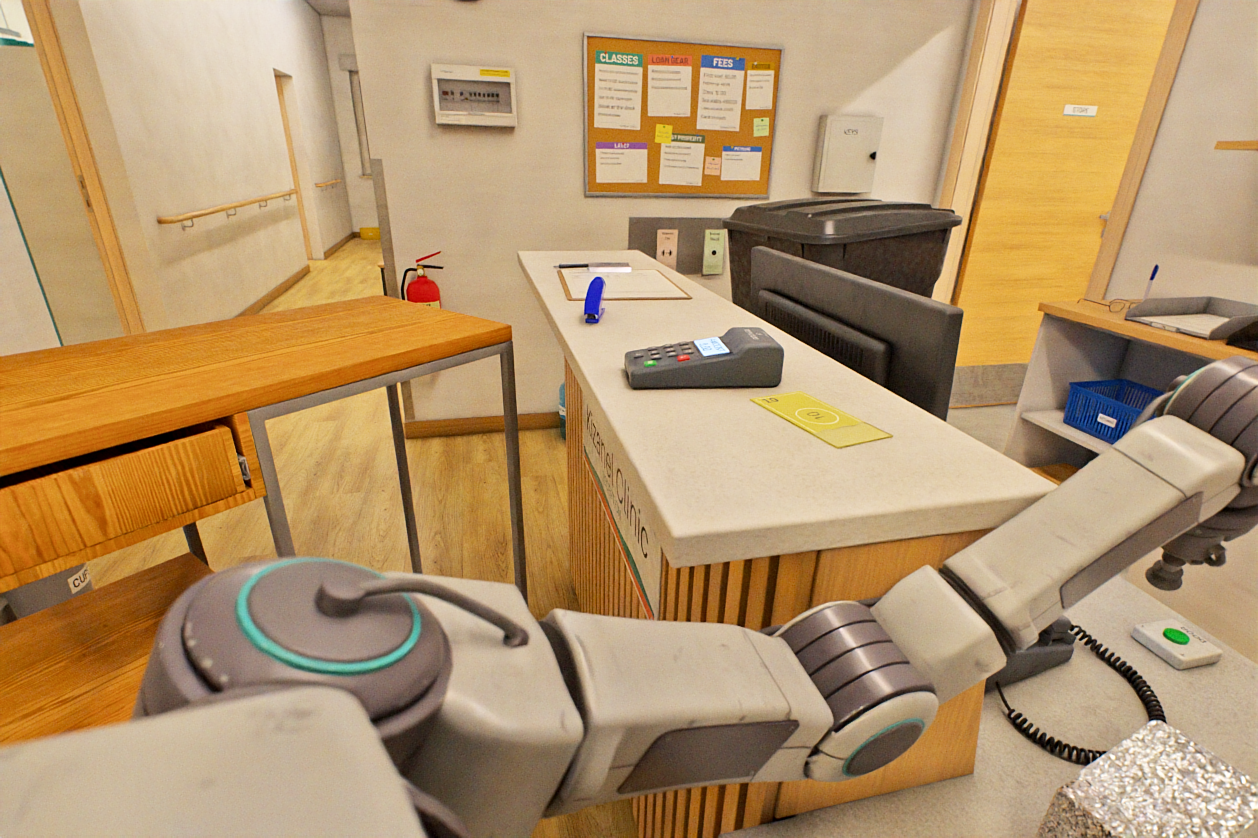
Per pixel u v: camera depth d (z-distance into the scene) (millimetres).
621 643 317
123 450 1150
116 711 1054
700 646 347
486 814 246
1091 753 710
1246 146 1805
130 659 1161
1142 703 779
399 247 2876
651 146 2949
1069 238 3531
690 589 809
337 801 118
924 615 407
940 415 764
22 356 1132
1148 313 2041
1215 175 2122
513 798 248
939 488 507
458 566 2247
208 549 2305
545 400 3339
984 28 2981
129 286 3854
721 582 688
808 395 695
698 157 3019
